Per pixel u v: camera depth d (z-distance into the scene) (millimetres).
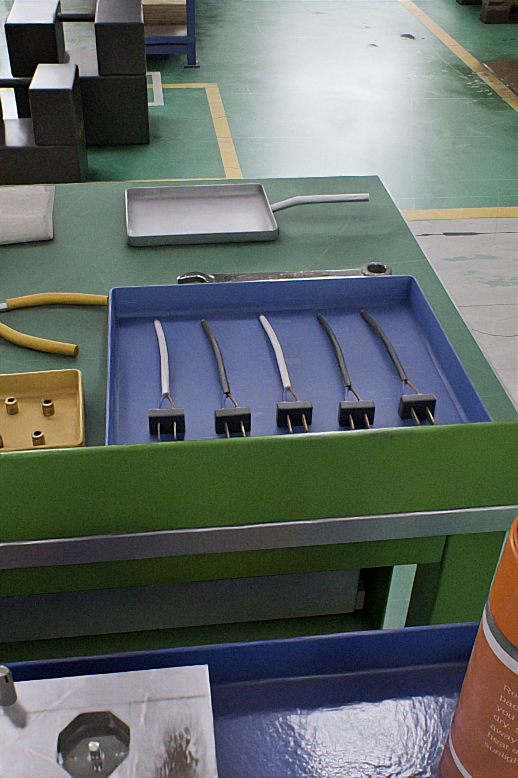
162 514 600
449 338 820
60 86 2751
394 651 559
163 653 530
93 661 526
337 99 3871
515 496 634
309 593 788
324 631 805
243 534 622
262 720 537
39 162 2872
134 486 581
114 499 586
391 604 1587
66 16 3210
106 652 781
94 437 691
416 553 690
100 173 3144
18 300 839
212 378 752
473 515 641
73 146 2853
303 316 838
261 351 788
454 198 3040
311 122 3625
